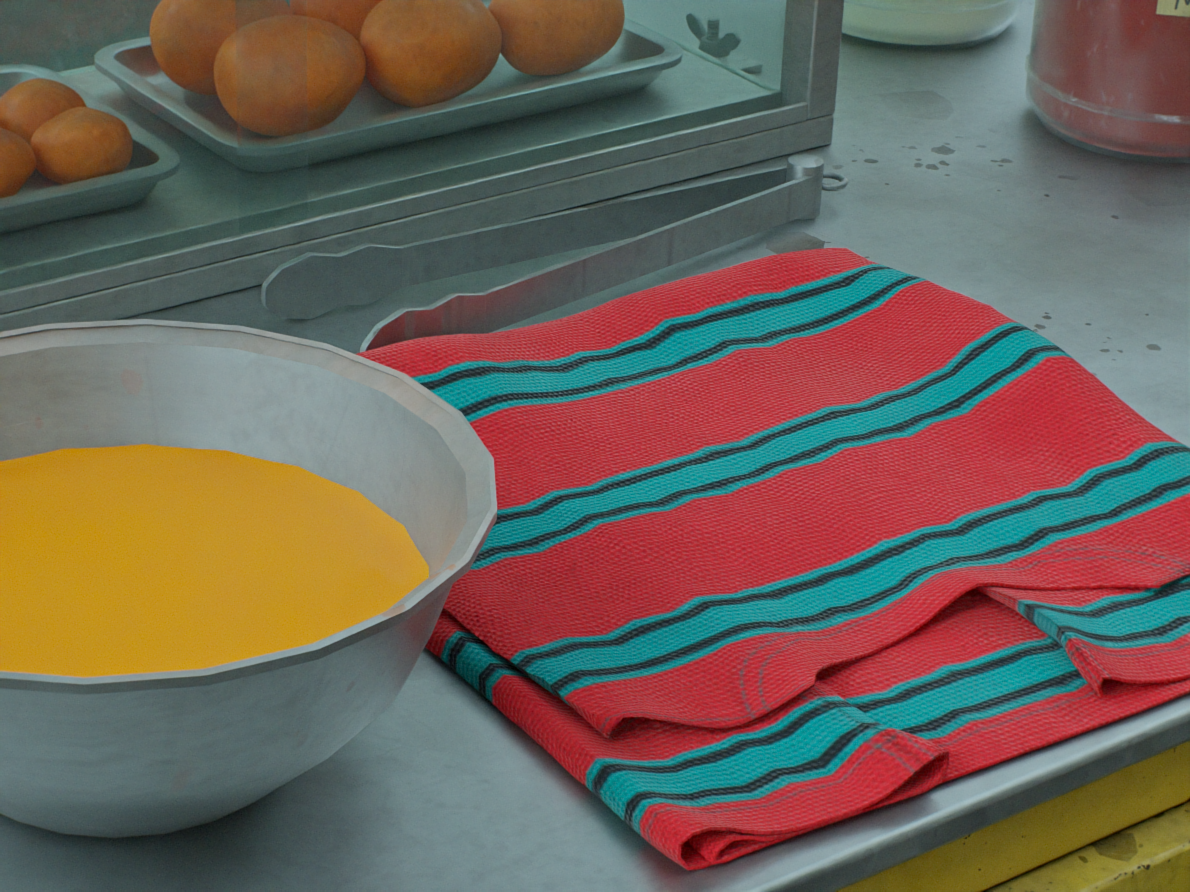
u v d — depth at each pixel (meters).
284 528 0.845
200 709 0.724
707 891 0.785
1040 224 1.196
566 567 0.917
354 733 0.777
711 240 1.149
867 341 1.061
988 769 0.842
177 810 0.761
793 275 1.094
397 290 1.115
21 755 0.732
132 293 1.079
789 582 0.920
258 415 0.879
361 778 0.825
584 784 0.822
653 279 1.133
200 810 0.771
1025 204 1.215
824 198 1.212
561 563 0.919
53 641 0.785
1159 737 0.868
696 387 1.031
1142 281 1.150
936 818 0.820
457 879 0.785
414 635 0.771
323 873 0.785
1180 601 0.922
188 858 0.789
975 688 0.876
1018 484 0.976
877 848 0.808
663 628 0.886
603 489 0.962
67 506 0.851
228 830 0.801
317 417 0.871
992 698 0.871
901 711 0.863
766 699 0.851
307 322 1.087
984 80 1.343
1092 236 1.188
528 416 0.999
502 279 1.128
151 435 0.884
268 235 1.106
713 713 0.848
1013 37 1.396
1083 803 0.869
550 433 0.993
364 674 0.755
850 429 1.001
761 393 1.024
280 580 0.819
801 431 1.000
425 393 0.848
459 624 0.885
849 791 0.820
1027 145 1.273
